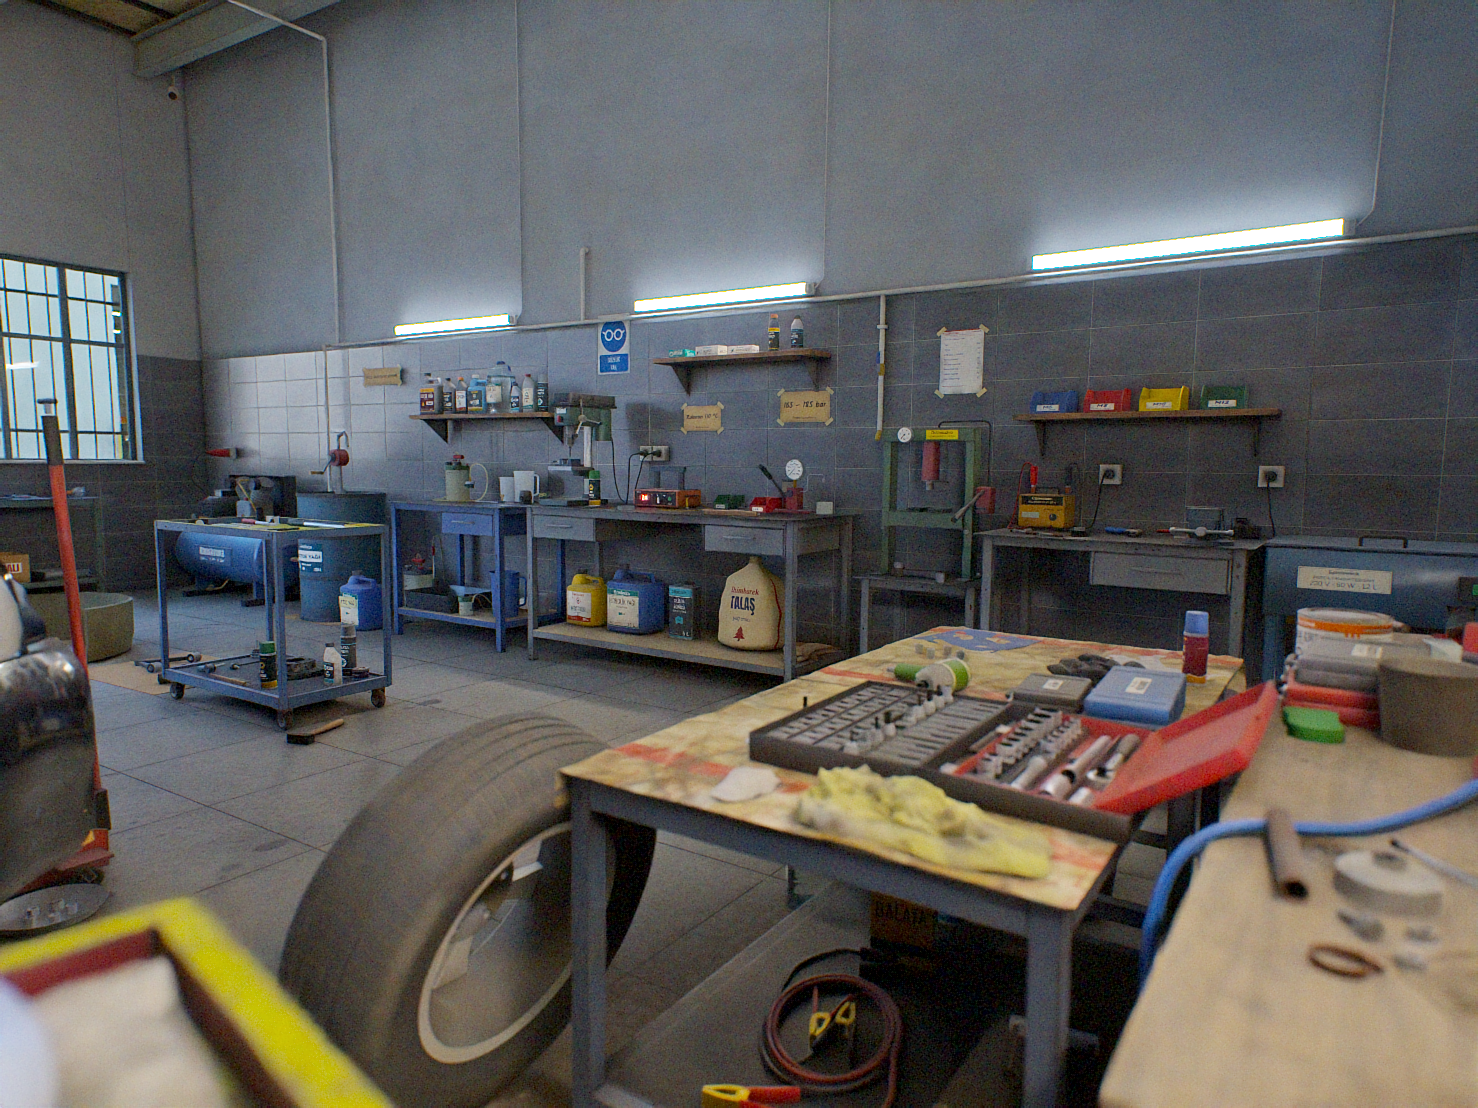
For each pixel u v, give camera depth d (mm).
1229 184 3819
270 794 3232
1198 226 3889
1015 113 4260
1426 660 1465
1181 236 3926
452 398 6234
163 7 7247
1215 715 1586
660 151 5370
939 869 1172
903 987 1871
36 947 563
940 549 4599
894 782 1302
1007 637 2693
